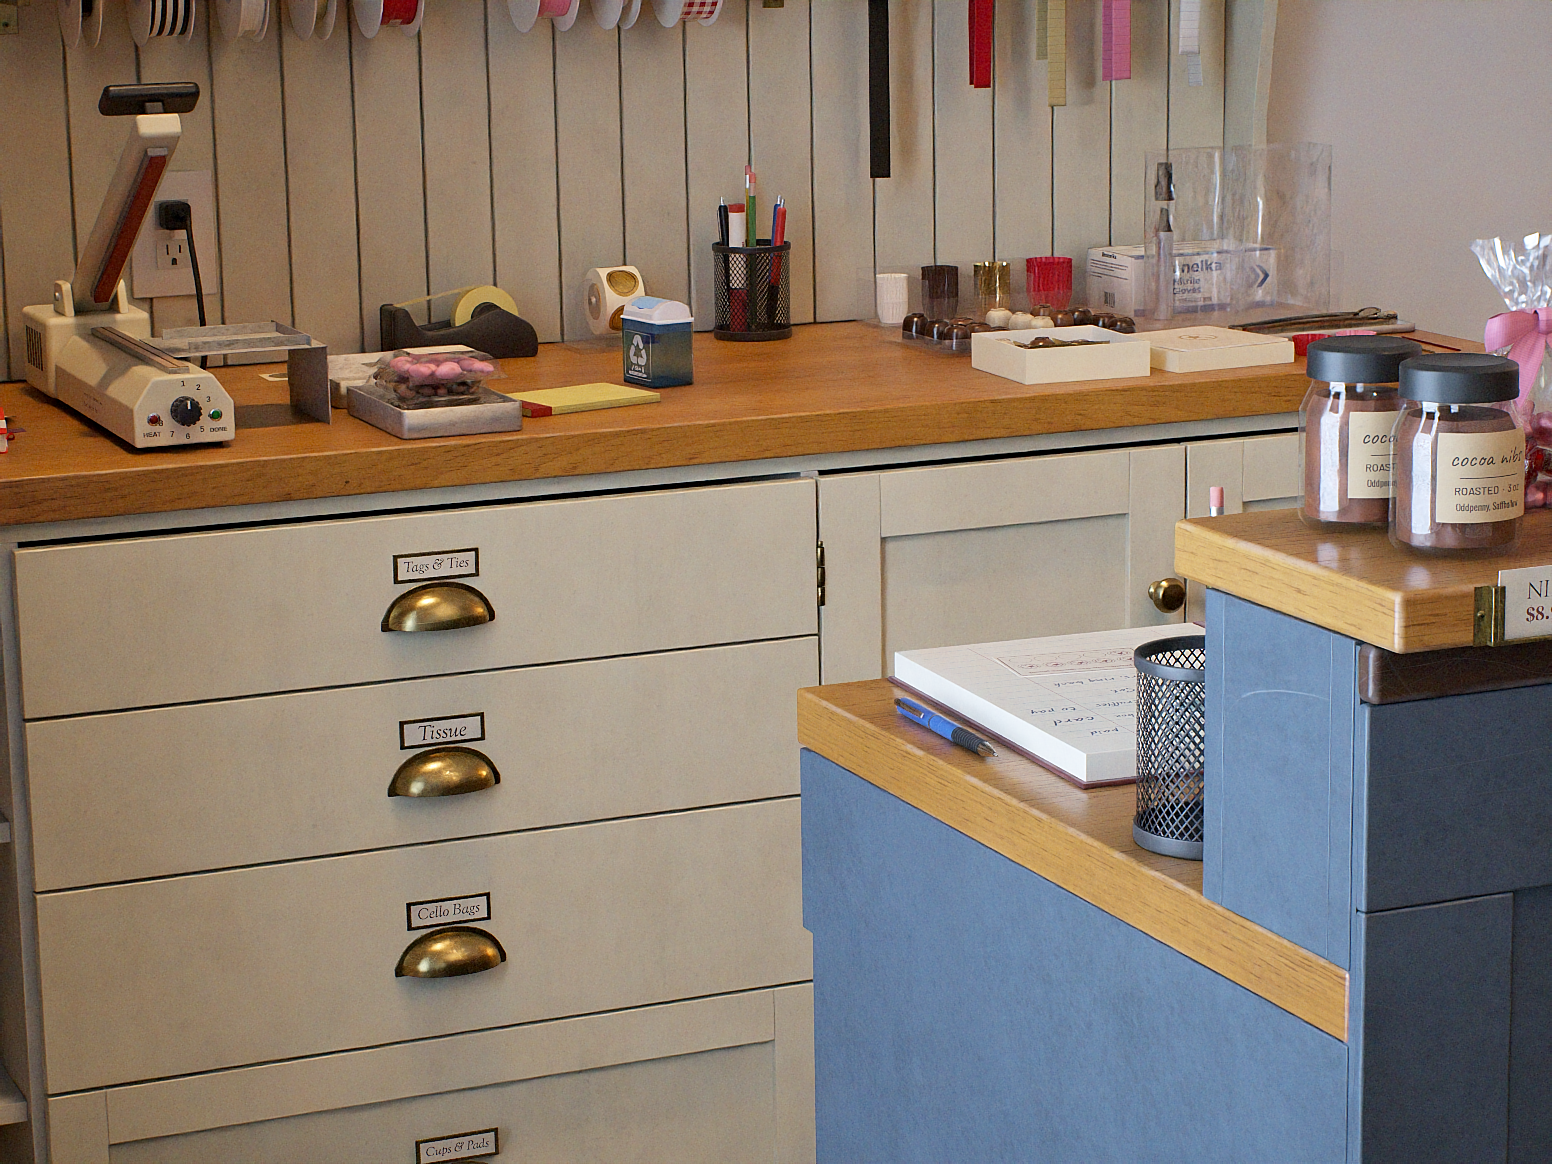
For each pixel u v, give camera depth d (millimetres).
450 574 3092
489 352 3564
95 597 2973
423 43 3571
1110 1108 1818
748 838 3256
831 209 3781
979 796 1926
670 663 3193
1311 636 1592
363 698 3083
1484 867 1595
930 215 3828
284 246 3552
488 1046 3191
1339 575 1568
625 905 3219
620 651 3171
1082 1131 1850
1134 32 3885
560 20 3548
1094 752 1909
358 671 3077
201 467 2989
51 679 2971
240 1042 3097
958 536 3294
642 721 3192
